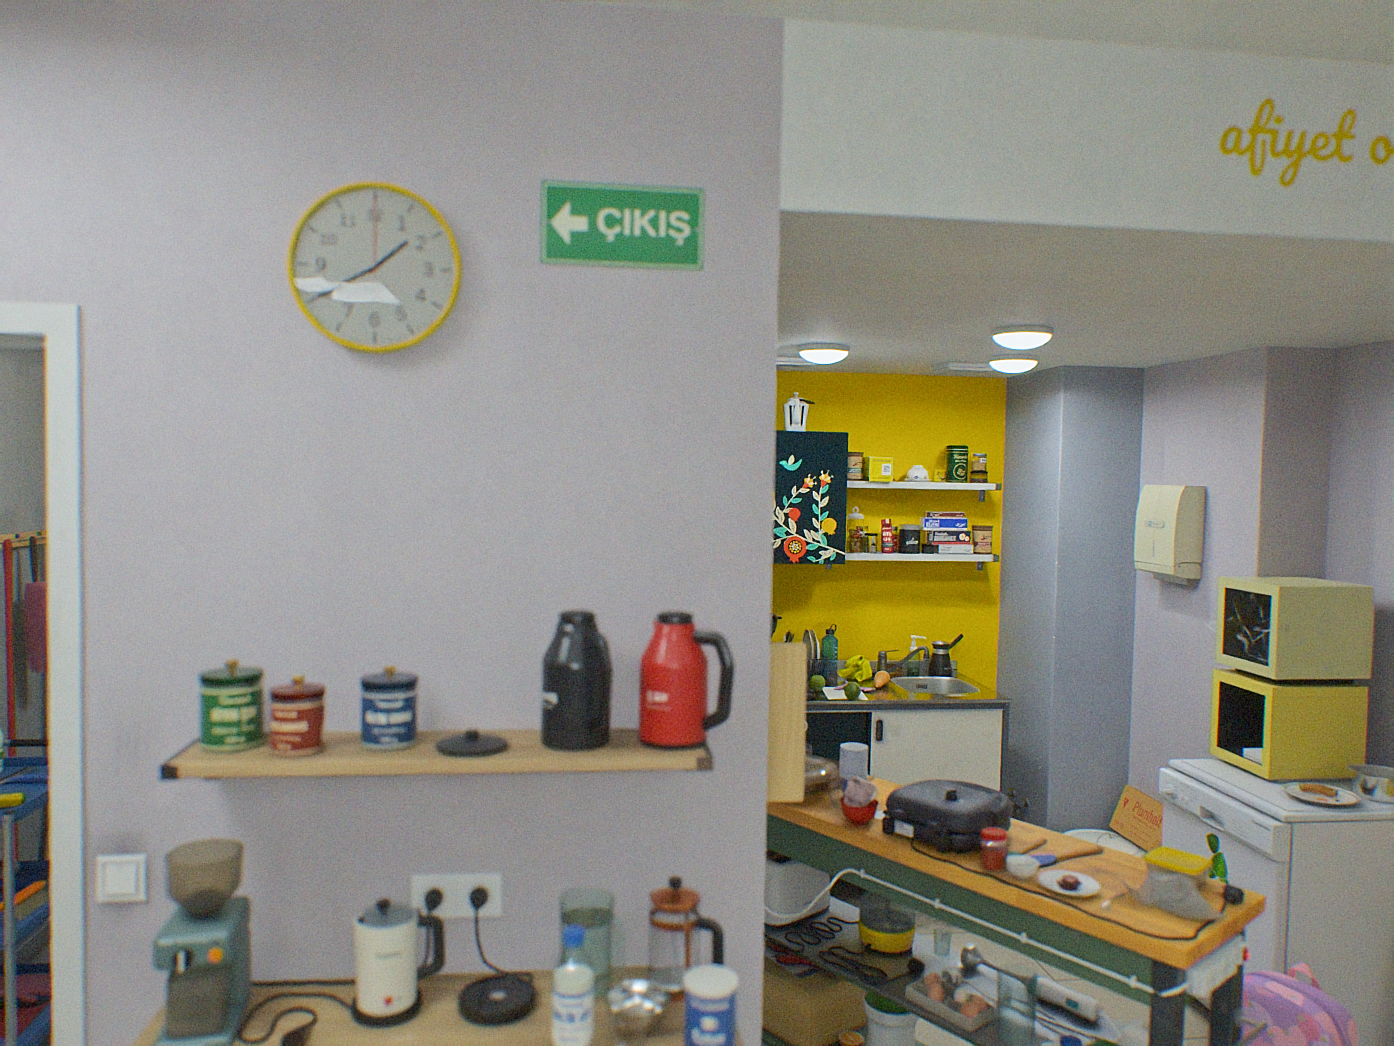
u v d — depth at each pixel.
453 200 1.819
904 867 2.602
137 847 1.804
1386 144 2.039
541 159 1.835
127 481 1.773
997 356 4.044
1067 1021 2.534
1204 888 2.342
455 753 1.686
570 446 1.866
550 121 1.834
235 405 1.789
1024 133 1.945
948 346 3.813
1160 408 4.281
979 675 4.990
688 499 1.898
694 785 1.925
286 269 1.789
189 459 1.784
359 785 1.848
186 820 1.813
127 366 1.764
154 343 1.768
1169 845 3.594
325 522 1.818
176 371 1.775
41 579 3.792
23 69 1.721
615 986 1.746
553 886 1.901
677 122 1.862
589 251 1.848
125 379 1.765
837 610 4.884
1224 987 2.302
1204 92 1.986
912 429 4.888
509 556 1.862
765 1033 3.029
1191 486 3.959
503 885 1.889
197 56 1.754
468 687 1.864
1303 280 2.459
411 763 1.661
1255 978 2.906
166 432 1.777
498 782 1.879
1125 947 2.161
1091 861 2.495
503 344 1.842
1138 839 4.212
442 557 1.847
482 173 1.823
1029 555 4.654
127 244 1.755
